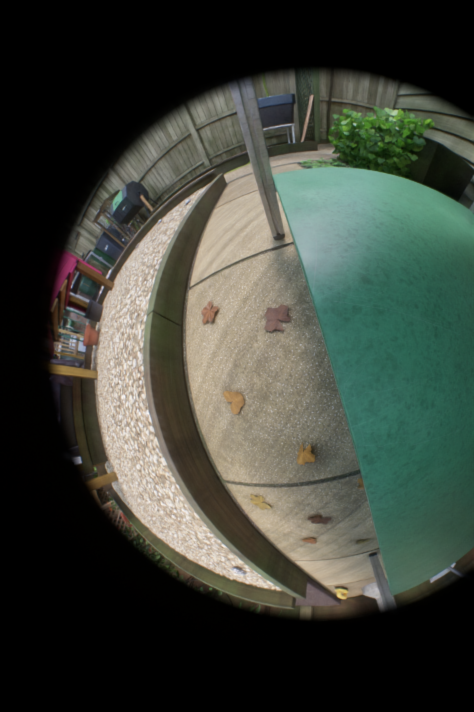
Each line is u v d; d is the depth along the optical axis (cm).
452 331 12.4
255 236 43.6
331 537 22.1
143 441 18.1
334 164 58.5
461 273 14.1
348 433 31.9
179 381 31.6
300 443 31.6
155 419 17.7
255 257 41.3
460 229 17.2
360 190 17.6
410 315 12.8
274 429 32.3
